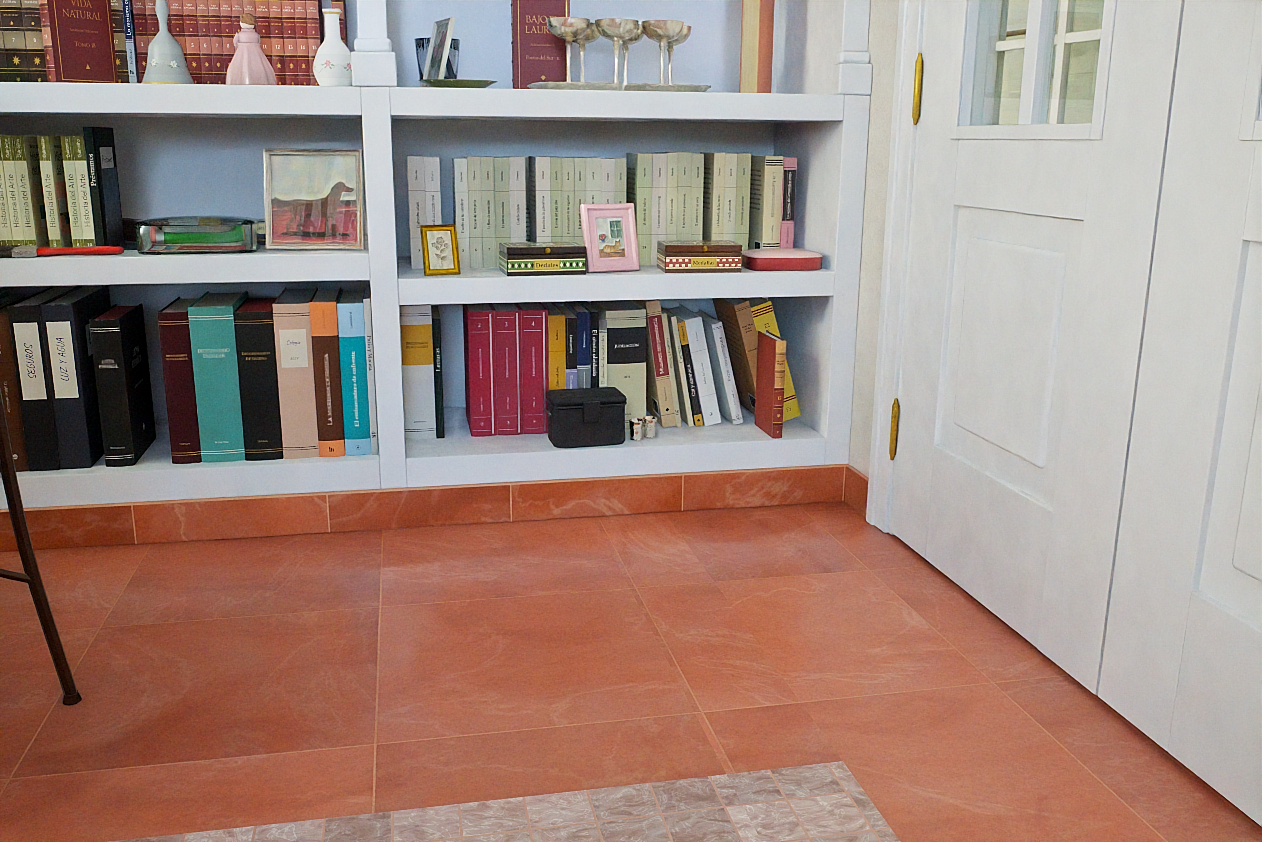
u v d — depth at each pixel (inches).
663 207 83.56
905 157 72.81
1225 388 45.85
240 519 76.42
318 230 76.06
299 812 45.55
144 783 47.46
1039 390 59.22
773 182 84.94
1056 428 58.33
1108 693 54.17
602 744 50.94
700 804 46.37
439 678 57.04
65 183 75.56
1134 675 52.13
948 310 69.07
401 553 74.20
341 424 78.03
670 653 60.05
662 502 82.60
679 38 81.10
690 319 85.22
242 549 74.66
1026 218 60.25
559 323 83.24
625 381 85.46
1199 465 47.21
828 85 81.05
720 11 89.85
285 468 76.66
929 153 70.07
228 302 77.05
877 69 77.42
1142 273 50.33
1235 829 44.82
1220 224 45.36
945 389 70.24
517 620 64.02
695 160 83.14
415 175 79.27
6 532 73.41
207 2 76.15
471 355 82.50
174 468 75.39
